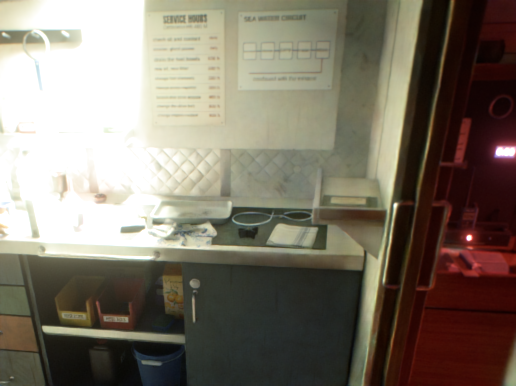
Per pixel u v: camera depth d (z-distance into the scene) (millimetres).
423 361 2196
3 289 2389
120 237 2241
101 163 2641
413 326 1663
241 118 2401
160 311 2612
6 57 2459
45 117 2563
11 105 2508
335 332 2188
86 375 2908
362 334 1911
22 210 2557
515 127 2109
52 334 2513
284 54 2242
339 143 2392
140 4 2251
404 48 1451
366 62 2217
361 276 2143
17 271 2328
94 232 2295
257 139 2433
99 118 2518
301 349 2258
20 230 2354
